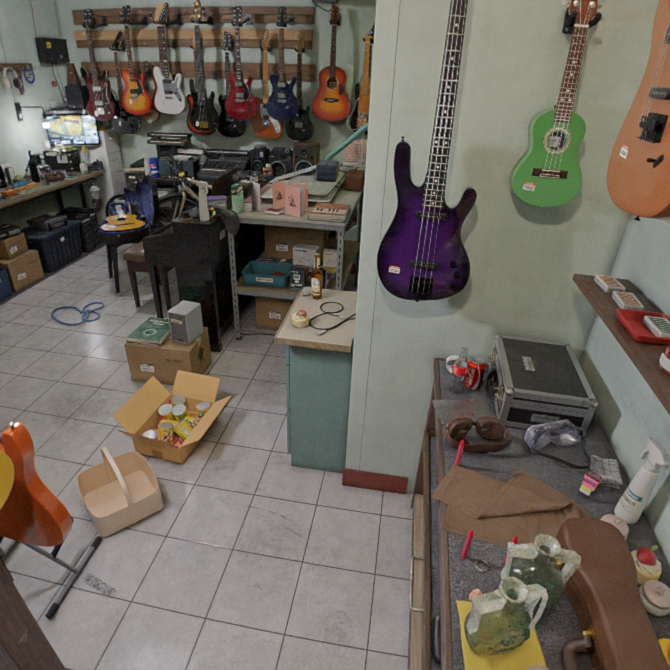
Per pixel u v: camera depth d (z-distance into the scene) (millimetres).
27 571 1785
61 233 4426
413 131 1458
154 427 2550
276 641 1618
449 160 1483
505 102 1374
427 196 1413
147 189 4037
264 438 2545
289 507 2146
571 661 847
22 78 4338
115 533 1972
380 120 1458
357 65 4474
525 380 1471
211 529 2020
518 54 1306
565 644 879
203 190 2782
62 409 2672
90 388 2861
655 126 748
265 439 2538
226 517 2080
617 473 1287
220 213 2976
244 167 4820
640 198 806
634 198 829
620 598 875
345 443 2239
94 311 3726
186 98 4876
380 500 2203
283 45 4207
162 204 5029
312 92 4660
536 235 1553
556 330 1709
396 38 1338
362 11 4237
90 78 4557
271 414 2725
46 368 3025
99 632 1603
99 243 5159
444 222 1452
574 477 1299
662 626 922
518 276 1633
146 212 4174
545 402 1412
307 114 4636
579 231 1522
